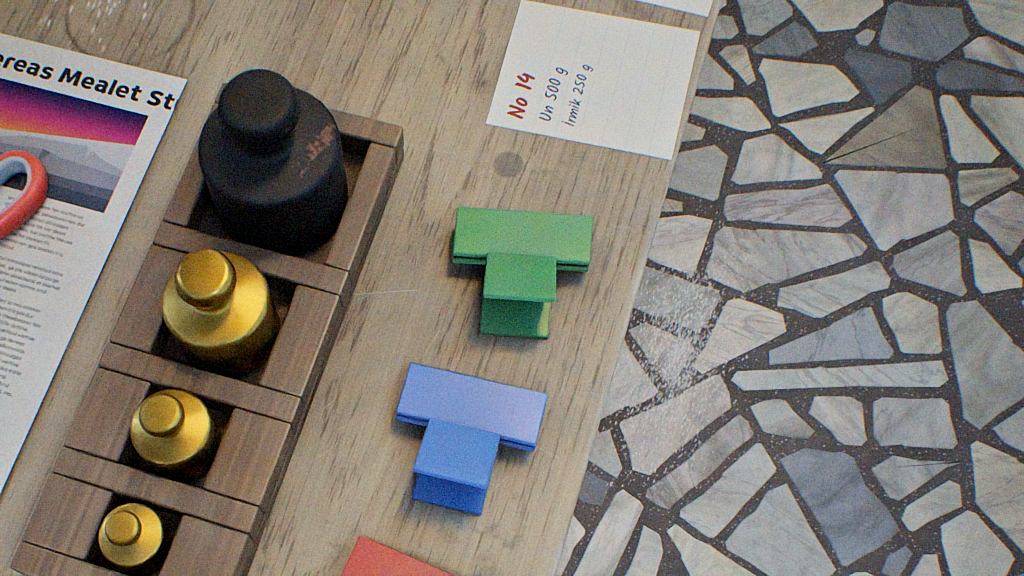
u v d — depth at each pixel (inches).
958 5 55.99
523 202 17.24
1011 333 50.25
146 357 15.83
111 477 15.29
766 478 48.77
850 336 50.64
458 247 16.45
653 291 51.96
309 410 16.35
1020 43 55.02
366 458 16.06
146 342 15.91
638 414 50.09
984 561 47.03
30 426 16.47
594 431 16.00
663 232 52.91
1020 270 51.20
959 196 52.58
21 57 18.62
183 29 18.69
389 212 17.33
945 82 54.57
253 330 15.14
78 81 18.39
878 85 54.75
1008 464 48.30
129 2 18.94
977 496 47.94
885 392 49.72
